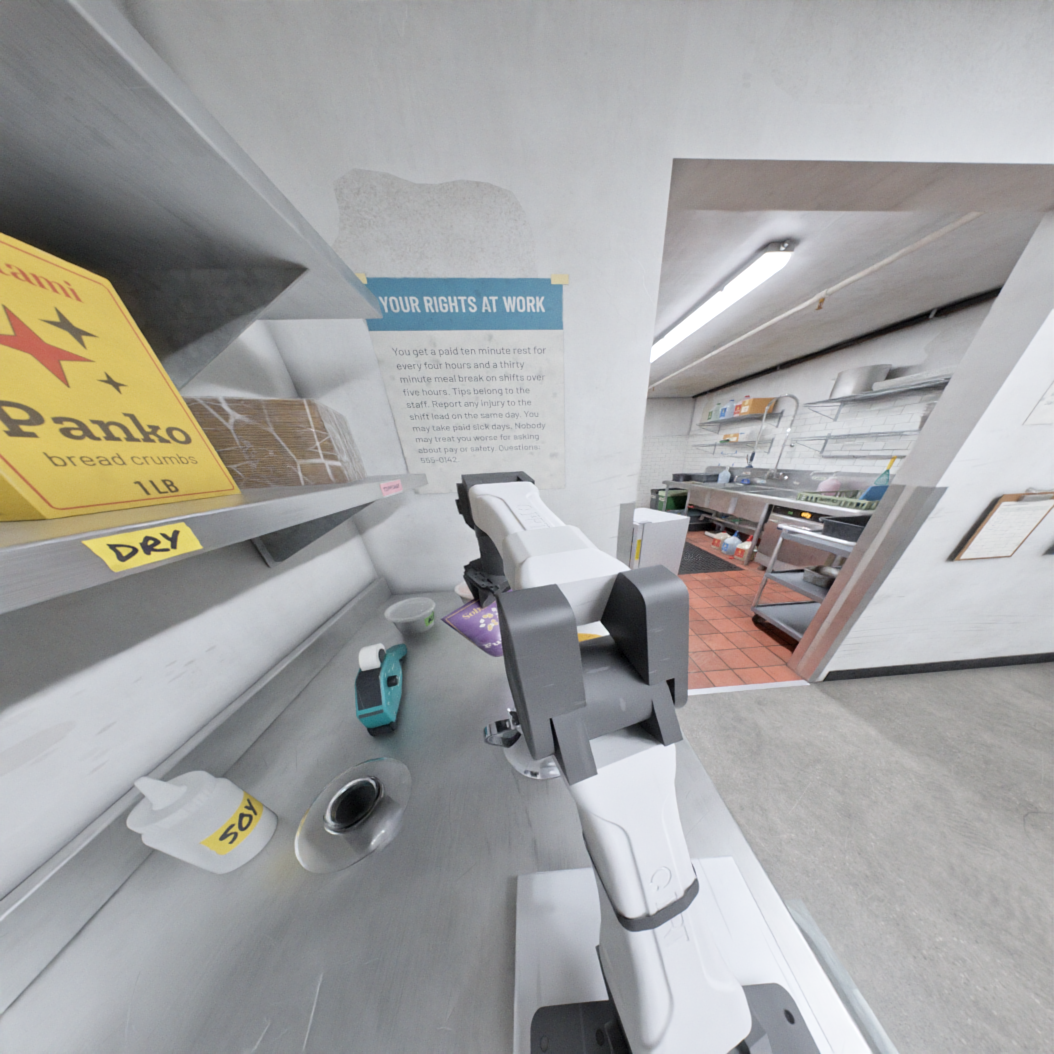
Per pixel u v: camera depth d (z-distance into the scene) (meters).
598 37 0.448
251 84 0.446
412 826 0.340
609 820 0.137
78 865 0.275
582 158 0.509
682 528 2.025
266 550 0.531
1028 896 0.727
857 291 1.517
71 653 0.301
